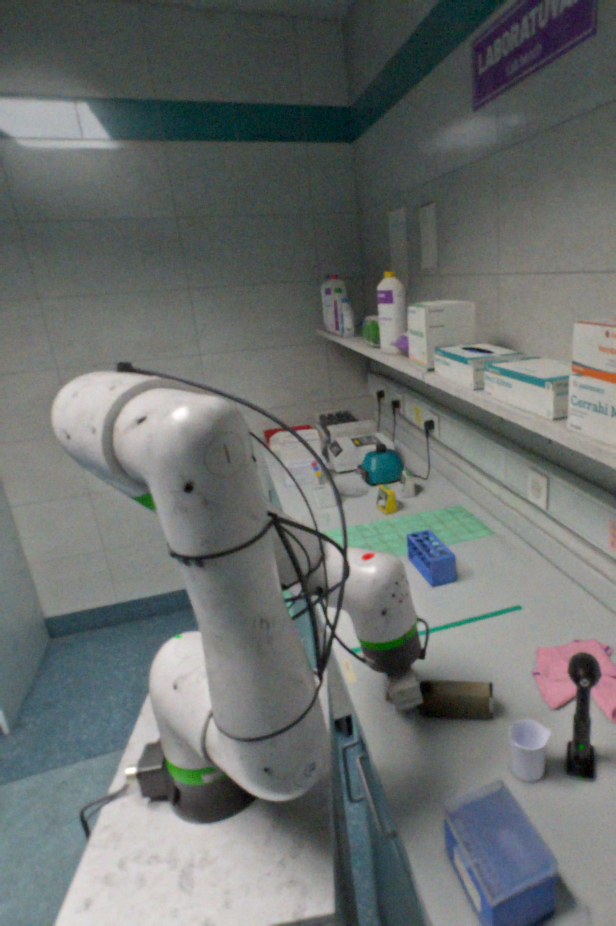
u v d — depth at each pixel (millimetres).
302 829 786
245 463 537
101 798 846
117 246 2365
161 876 736
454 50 1529
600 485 1225
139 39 2190
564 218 1193
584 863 718
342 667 1104
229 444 516
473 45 1422
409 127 1909
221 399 526
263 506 573
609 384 743
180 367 2588
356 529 1692
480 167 1496
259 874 730
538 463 1390
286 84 2399
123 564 2762
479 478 1828
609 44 994
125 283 2414
